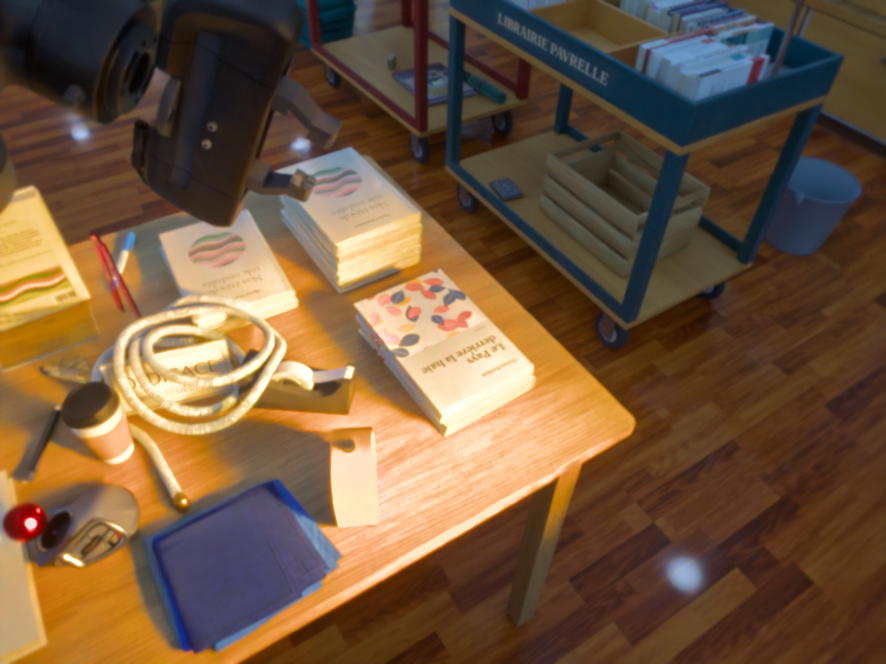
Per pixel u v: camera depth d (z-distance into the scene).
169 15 0.382
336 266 1.035
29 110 2.981
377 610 1.448
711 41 1.493
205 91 0.432
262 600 0.702
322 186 1.095
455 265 1.118
